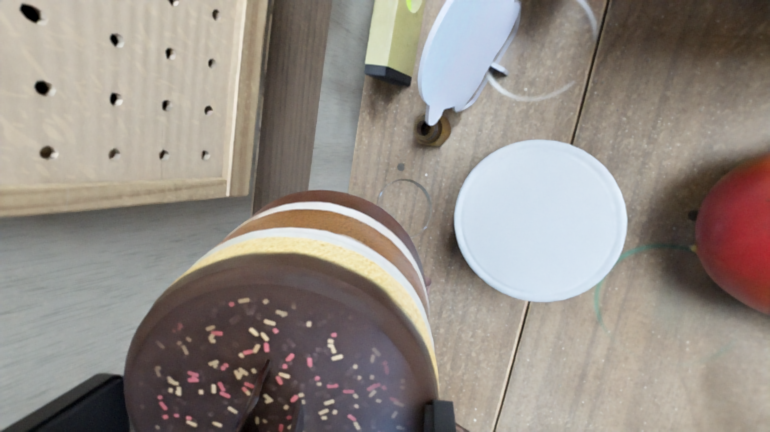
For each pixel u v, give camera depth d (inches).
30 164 6.40
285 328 3.89
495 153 11.15
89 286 8.96
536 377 14.36
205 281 3.81
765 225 8.47
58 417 3.72
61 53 6.40
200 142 8.95
